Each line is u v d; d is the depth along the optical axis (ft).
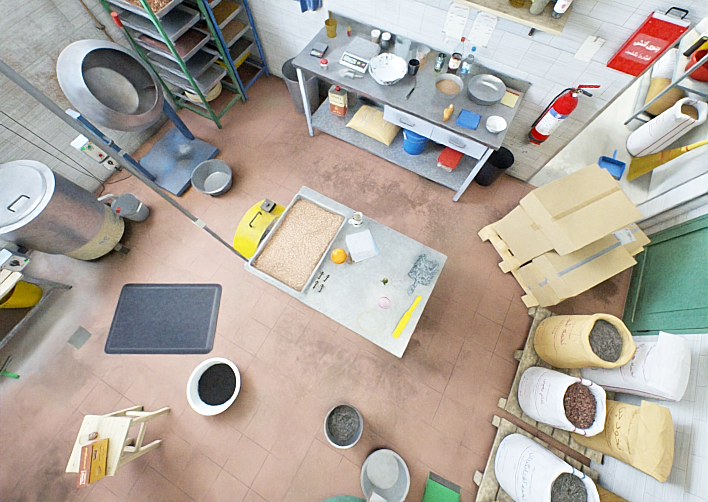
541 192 6.528
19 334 7.620
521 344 7.587
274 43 9.687
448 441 6.801
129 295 7.935
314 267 5.518
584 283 6.625
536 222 6.780
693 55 8.551
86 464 5.071
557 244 6.470
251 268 5.587
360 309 5.315
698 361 5.635
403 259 5.667
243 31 9.112
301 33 8.799
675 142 9.225
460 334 7.670
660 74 10.129
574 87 6.402
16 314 7.804
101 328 7.684
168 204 9.031
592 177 6.677
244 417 6.959
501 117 6.721
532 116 7.431
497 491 6.205
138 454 6.042
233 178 9.385
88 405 7.035
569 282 6.631
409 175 9.457
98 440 5.464
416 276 5.543
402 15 6.908
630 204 6.422
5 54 6.228
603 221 6.268
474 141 6.649
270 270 5.478
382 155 8.944
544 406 5.882
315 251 5.611
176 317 7.729
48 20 6.558
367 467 6.604
